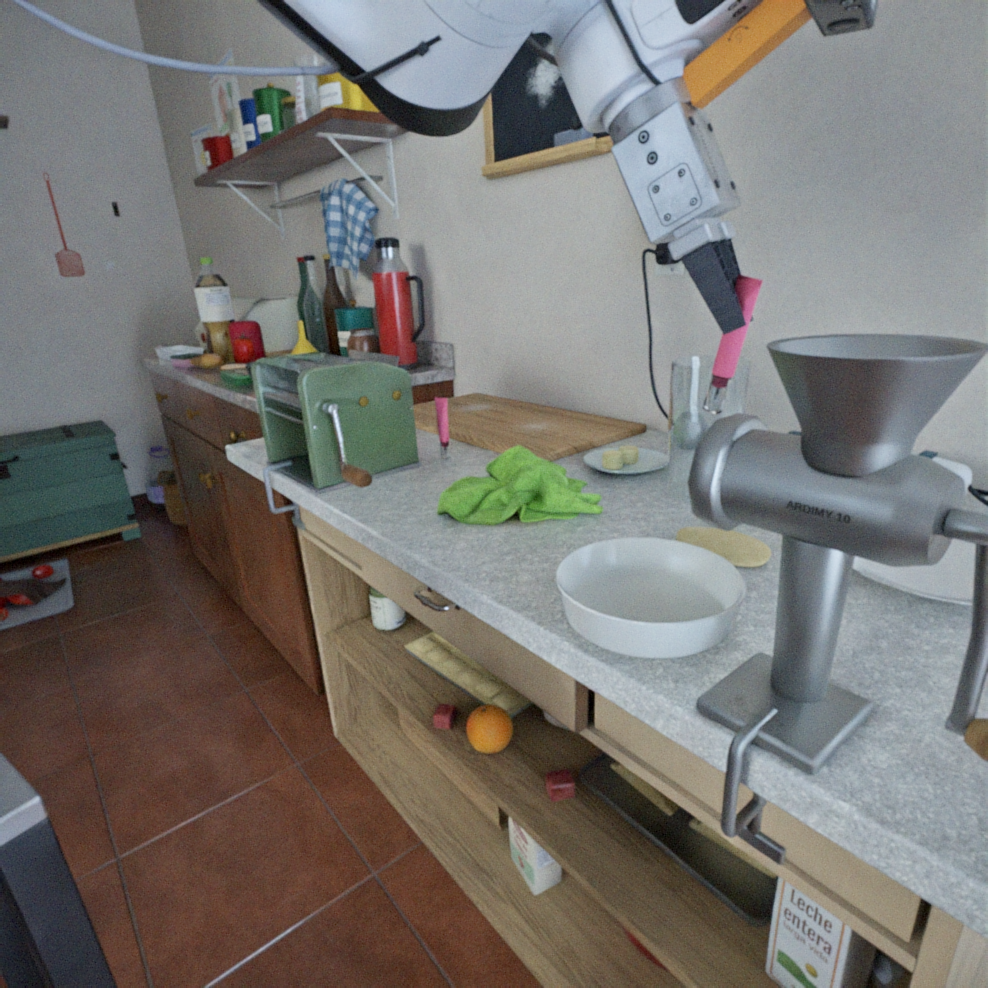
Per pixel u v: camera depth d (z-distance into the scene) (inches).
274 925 43.56
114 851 50.07
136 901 45.81
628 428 41.92
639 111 15.75
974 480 29.83
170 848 49.99
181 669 73.27
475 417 47.43
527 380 53.20
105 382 119.08
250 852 49.25
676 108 15.24
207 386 60.08
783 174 32.97
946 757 14.37
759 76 32.64
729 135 34.64
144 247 117.84
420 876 46.56
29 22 100.60
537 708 42.51
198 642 78.64
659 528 27.51
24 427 112.84
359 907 44.48
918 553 12.36
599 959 36.71
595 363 46.69
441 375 60.20
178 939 42.98
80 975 15.18
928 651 18.17
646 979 35.55
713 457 14.98
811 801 13.84
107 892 46.60
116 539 112.56
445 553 26.19
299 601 57.31
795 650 15.27
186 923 44.03
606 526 28.02
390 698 44.84
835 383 11.94
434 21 14.41
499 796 35.57
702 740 15.95
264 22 73.26
